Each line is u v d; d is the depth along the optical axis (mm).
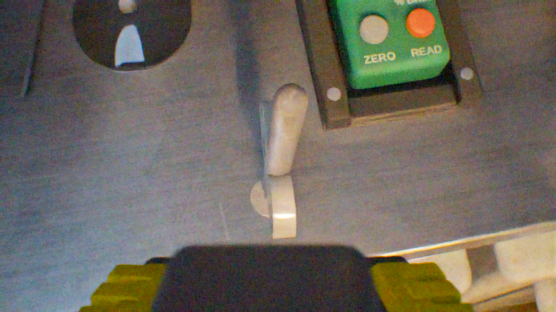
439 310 149
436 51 409
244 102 432
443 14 434
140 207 412
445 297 157
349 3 414
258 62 440
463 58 427
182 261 83
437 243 416
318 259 83
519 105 442
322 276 78
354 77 413
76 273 400
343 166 425
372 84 422
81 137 421
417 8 416
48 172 414
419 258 468
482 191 426
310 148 427
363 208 419
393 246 414
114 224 408
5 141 417
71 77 430
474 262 524
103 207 411
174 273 80
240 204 416
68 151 418
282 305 71
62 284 398
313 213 417
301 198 419
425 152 431
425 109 424
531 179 430
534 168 432
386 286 163
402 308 151
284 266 81
